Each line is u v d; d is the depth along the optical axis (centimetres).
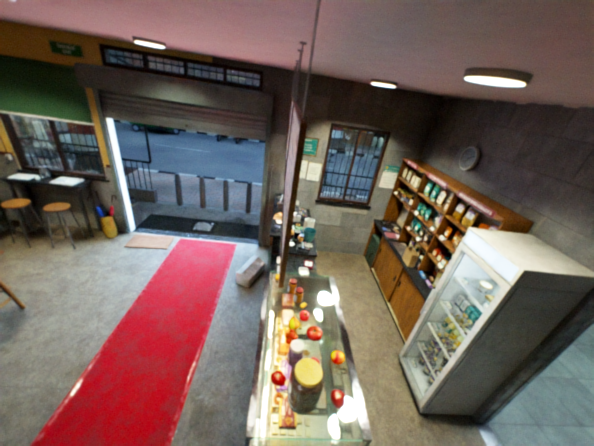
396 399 277.0
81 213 455.8
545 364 214.9
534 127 237.7
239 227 550.3
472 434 257.3
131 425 223.4
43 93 359.7
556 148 216.6
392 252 397.4
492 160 281.0
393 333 356.5
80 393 238.9
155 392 248.7
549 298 184.8
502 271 185.5
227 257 452.1
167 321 320.3
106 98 364.4
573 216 199.0
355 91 373.7
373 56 142.7
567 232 202.0
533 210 230.7
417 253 349.7
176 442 218.0
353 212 474.1
